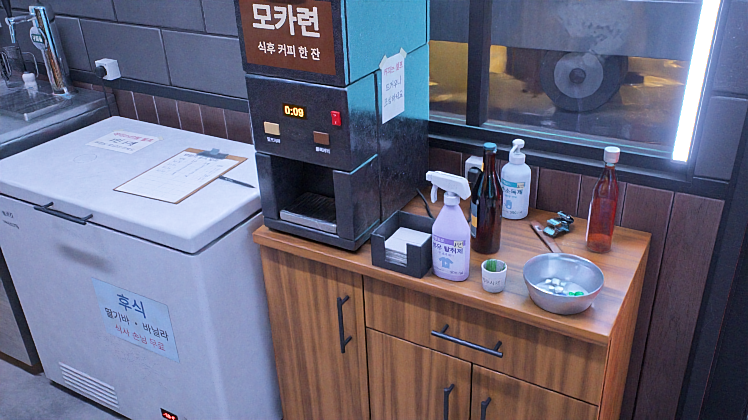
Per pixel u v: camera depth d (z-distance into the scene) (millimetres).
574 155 1698
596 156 1670
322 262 1628
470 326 1500
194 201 1773
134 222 1700
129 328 1938
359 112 1474
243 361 1904
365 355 1724
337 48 1367
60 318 2129
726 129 1461
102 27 2344
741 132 1449
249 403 1975
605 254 1564
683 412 1818
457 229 1427
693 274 1638
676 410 1828
